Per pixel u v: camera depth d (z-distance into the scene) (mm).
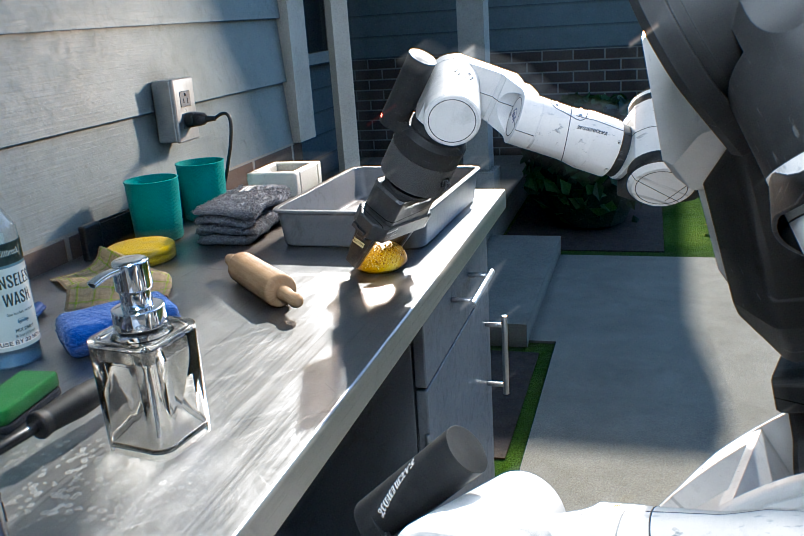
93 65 1293
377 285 1025
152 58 1448
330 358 813
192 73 1573
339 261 1138
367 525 520
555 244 3867
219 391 755
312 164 1517
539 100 941
